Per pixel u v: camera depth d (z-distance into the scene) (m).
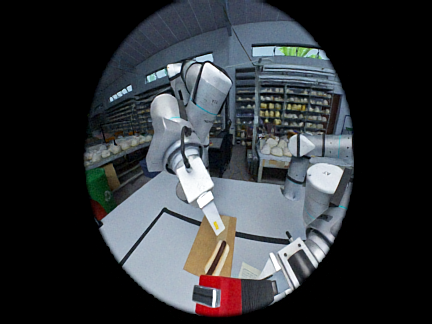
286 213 0.523
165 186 0.804
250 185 0.794
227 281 0.051
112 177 1.514
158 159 0.161
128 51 3.709
